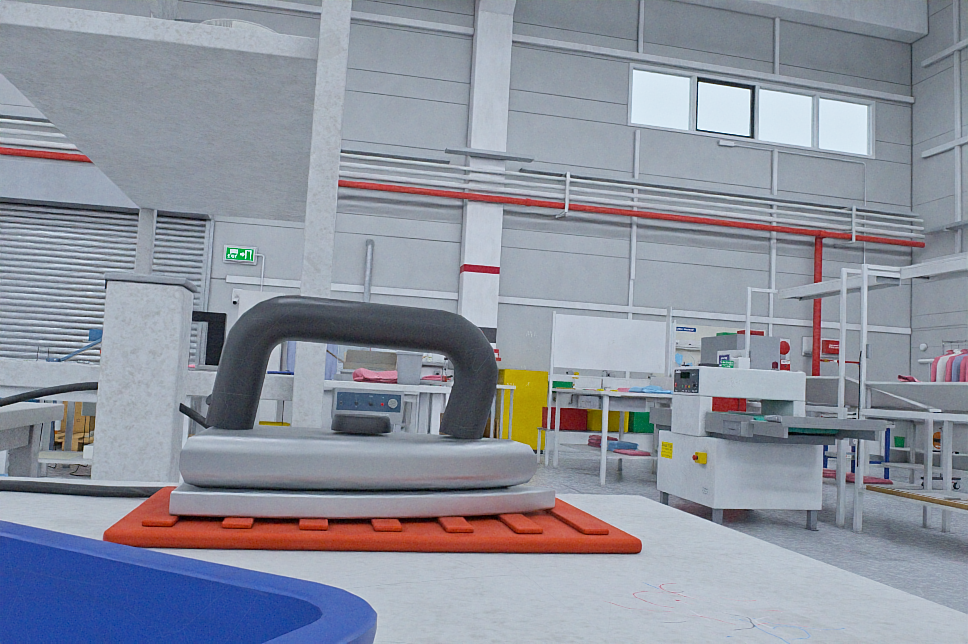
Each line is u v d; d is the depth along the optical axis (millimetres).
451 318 460
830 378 5844
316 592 156
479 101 10850
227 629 159
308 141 1139
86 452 5418
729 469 5315
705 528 497
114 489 486
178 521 385
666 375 8727
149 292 642
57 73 911
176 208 1665
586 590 328
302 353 791
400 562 361
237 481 396
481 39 10912
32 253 9748
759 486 5354
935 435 11289
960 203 11555
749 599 326
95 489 485
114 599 173
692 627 282
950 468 5594
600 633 270
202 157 1252
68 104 1021
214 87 937
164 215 10089
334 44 817
